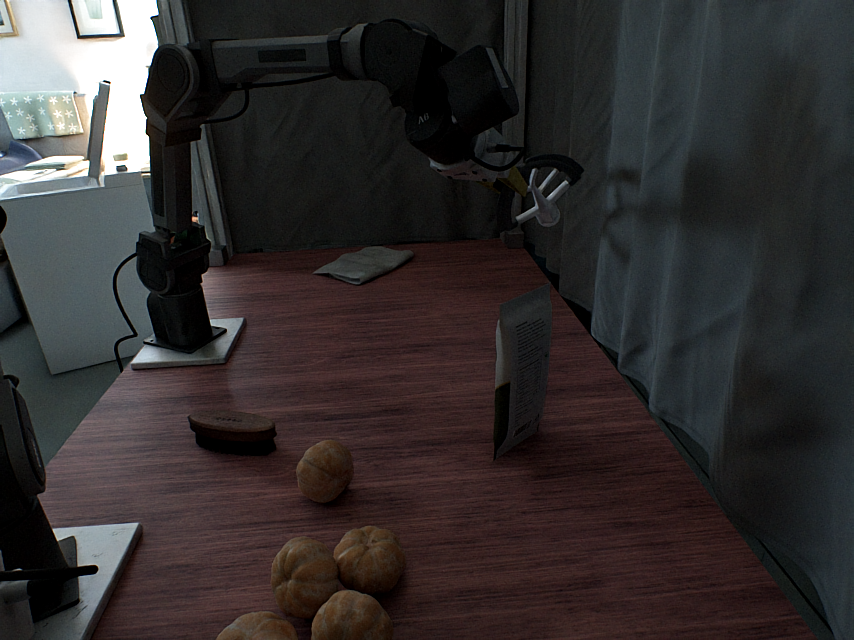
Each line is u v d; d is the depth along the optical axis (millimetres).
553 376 748
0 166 3379
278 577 428
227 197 1233
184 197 754
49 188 2344
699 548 482
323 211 1279
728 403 520
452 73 533
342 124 1188
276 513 539
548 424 653
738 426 495
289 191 1235
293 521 529
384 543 451
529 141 1191
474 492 556
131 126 3804
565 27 920
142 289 2383
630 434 630
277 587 426
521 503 540
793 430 437
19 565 413
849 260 374
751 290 482
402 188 1261
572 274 953
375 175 1233
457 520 523
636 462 587
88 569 306
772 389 446
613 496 543
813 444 427
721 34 488
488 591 452
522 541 498
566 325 885
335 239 1305
